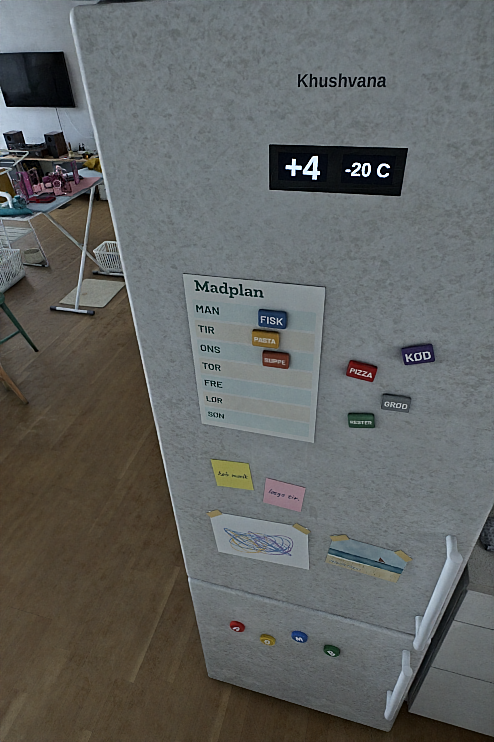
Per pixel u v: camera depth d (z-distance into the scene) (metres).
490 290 0.557
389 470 0.778
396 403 0.681
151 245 0.645
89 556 2.003
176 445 0.890
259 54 0.478
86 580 1.918
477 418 0.670
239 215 0.585
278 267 0.613
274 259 0.608
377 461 0.774
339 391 0.708
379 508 0.841
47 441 2.557
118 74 0.525
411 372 0.654
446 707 1.353
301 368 0.699
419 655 1.115
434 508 0.803
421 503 0.805
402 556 0.903
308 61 0.470
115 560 1.985
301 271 0.608
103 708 1.561
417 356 0.626
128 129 0.559
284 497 0.893
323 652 1.241
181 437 0.872
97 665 1.665
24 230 5.121
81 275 3.648
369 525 0.877
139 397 2.827
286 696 1.496
